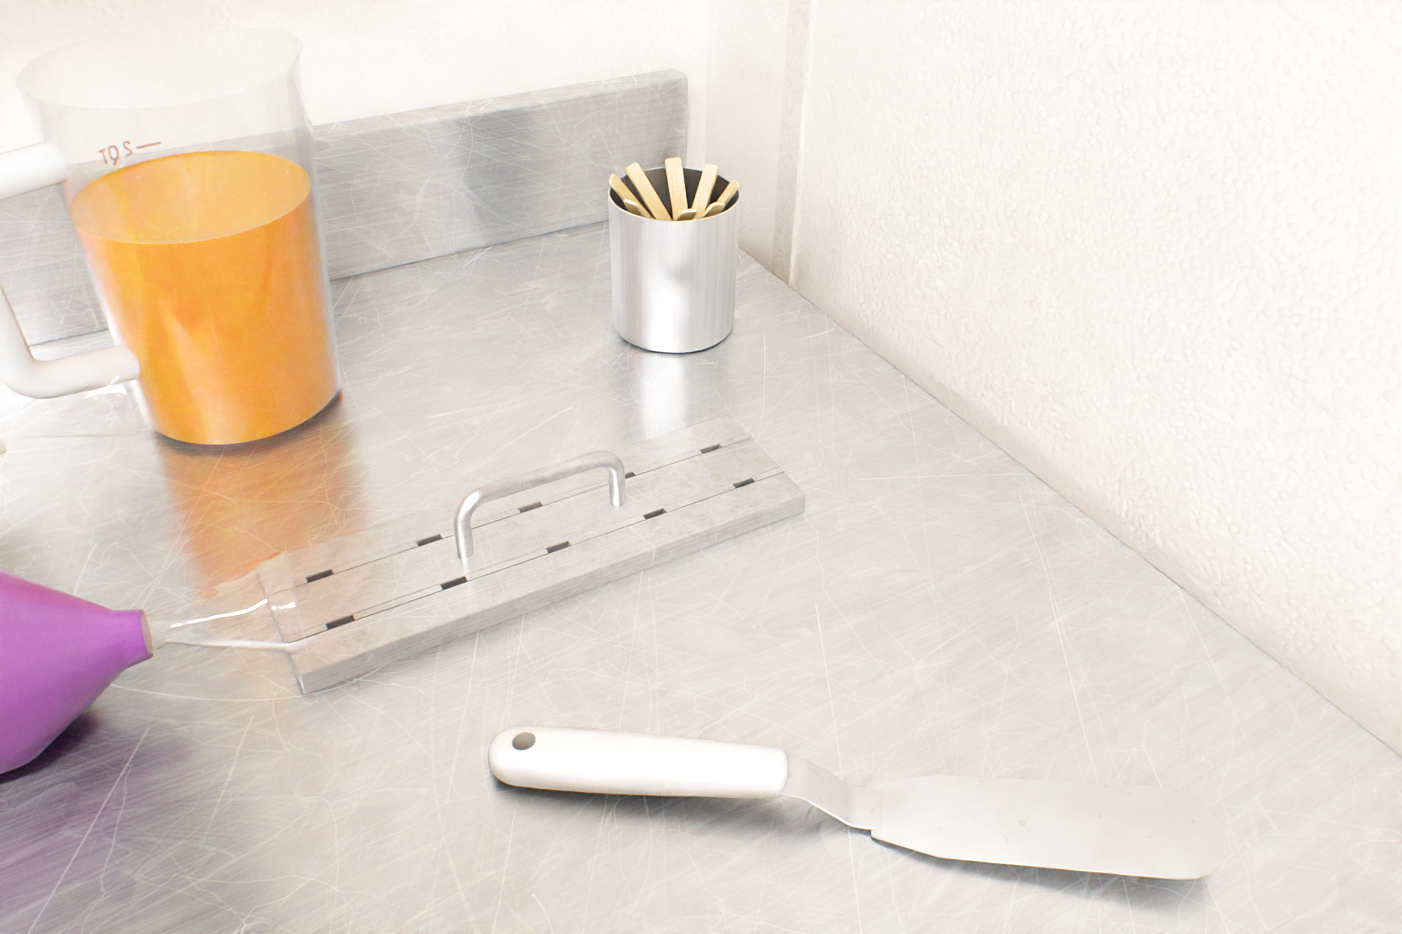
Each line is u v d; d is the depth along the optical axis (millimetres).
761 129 827
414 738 466
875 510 593
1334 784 460
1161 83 523
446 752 460
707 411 662
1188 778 460
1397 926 410
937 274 700
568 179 828
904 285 732
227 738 463
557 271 797
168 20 668
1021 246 630
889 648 514
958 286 686
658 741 441
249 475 602
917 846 427
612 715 478
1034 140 600
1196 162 518
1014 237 633
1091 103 561
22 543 554
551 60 802
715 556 561
